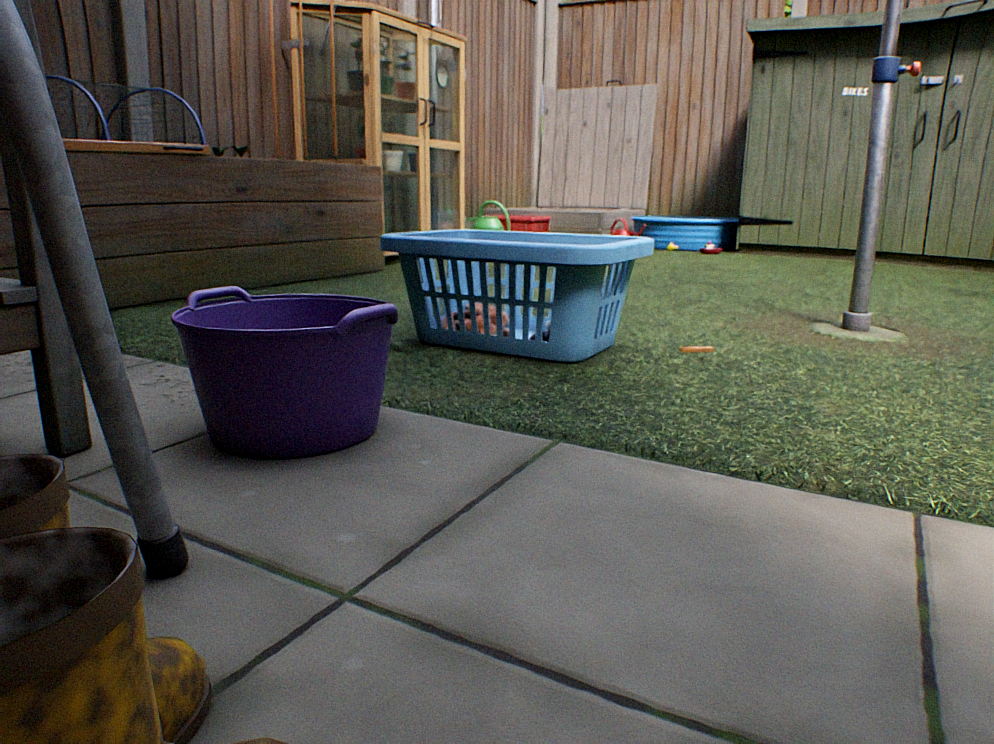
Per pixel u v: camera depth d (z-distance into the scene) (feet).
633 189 17.213
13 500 1.164
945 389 4.158
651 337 5.557
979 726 1.465
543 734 1.448
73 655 0.729
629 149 17.080
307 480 2.709
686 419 3.522
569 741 1.429
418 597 1.938
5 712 0.692
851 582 2.032
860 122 12.181
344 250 9.133
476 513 2.446
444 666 1.658
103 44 8.044
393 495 2.583
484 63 15.640
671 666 1.666
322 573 2.053
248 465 2.848
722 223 14.270
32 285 2.691
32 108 1.483
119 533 0.907
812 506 2.544
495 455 2.989
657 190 17.311
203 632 1.760
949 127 11.507
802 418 3.567
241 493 2.585
